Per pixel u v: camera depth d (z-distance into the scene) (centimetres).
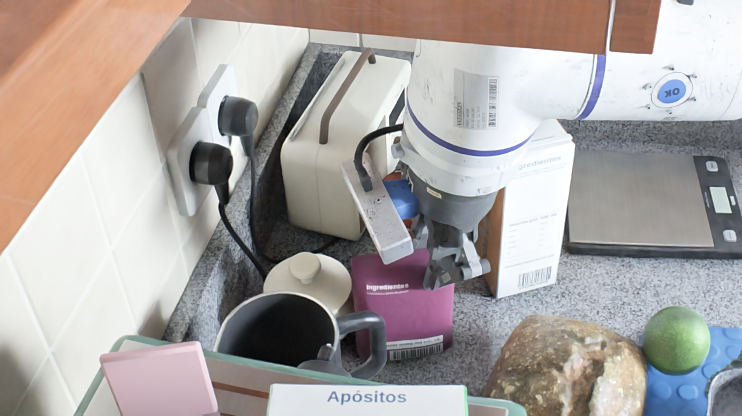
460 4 35.6
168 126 71.4
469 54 53.8
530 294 88.8
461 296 88.6
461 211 65.6
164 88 70.1
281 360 72.8
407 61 104.6
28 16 15.4
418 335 79.3
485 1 35.3
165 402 40.4
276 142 95.6
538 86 55.6
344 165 68.2
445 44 54.7
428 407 31.4
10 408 48.5
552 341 73.7
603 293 88.7
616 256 93.4
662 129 109.1
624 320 85.4
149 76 67.1
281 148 97.7
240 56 87.9
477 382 79.1
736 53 57.5
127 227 64.7
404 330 78.7
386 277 76.1
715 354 80.9
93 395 42.8
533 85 55.5
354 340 83.4
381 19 36.6
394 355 80.3
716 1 59.3
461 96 56.1
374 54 102.8
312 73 108.7
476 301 88.0
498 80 54.6
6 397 48.1
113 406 41.8
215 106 78.9
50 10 15.6
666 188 100.1
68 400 55.8
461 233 67.5
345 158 88.8
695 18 57.8
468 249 68.1
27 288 50.6
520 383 70.8
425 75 57.7
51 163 15.2
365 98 97.6
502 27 35.8
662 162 104.2
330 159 89.0
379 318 68.9
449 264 72.6
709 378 71.5
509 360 73.5
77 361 57.1
